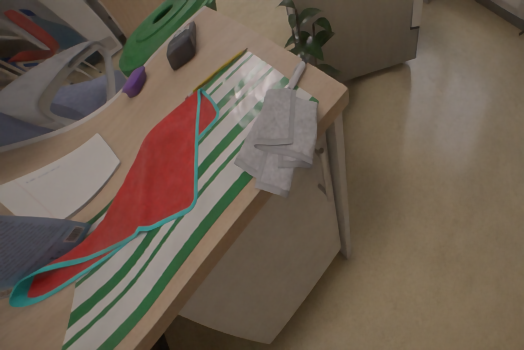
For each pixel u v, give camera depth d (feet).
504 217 3.212
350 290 3.103
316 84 1.422
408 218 3.508
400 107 4.610
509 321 2.424
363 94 4.887
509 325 2.401
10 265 0.890
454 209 3.460
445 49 5.422
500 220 3.206
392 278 3.109
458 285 2.884
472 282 2.853
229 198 1.098
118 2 8.356
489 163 3.750
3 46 8.083
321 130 1.328
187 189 1.141
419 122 4.379
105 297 0.863
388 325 2.801
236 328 1.724
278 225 1.637
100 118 1.701
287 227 1.748
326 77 1.443
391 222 3.515
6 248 0.889
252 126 1.258
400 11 4.141
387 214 3.585
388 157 4.082
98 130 1.603
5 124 2.790
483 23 6.041
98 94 3.863
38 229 0.940
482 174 3.671
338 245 2.946
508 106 4.339
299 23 2.890
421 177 3.817
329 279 3.210
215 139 1.298
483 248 3.060
